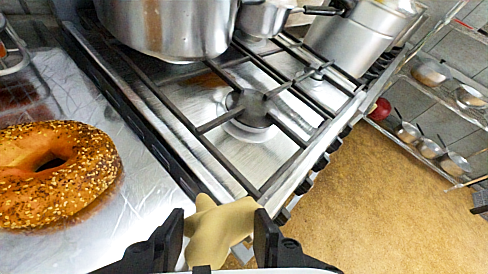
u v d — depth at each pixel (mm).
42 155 181
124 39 250
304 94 359
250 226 141
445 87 1830
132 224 186
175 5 218
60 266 153
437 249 1399
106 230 177
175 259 111
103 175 181
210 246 106
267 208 214
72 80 268
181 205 210
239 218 134
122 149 229
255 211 136
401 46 1365
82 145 184
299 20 1000
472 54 1689
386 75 900
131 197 200
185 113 272
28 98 232
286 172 258
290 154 286
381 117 1980
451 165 1767
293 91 349
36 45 287
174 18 228
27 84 243
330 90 460
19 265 147
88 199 174
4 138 166
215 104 303
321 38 637
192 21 238
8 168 157
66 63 284
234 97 288
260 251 112
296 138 260
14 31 263
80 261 159
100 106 256
